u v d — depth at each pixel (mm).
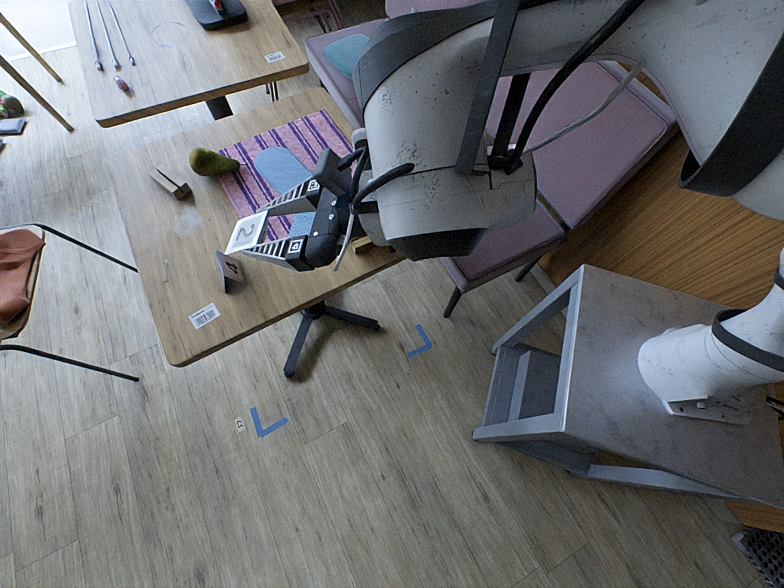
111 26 1053
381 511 1196
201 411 1308
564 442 1083
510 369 1263
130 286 1505
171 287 711
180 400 1321
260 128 901
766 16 148
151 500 1186
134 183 815
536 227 1146
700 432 656
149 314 1456
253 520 1173
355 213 366
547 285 1534
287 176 824
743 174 168
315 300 720
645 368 689
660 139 817
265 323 691
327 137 891
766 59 149
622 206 1056
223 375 1365
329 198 430
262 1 1134
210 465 1236
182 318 685
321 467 1245
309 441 1279
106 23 1058
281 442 1274
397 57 229
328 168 350
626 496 1241
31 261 1032
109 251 1571
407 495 1219
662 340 687
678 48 171
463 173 248
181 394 1330
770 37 148
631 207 1032
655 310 757
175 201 798
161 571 1109
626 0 171
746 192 180
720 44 158
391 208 266
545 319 1015
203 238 761
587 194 1027
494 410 1202
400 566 1135
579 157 1007
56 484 1196
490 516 1201
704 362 579
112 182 814
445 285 1560
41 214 1639
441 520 1192
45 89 1981
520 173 299
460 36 220
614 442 643
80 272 1524
